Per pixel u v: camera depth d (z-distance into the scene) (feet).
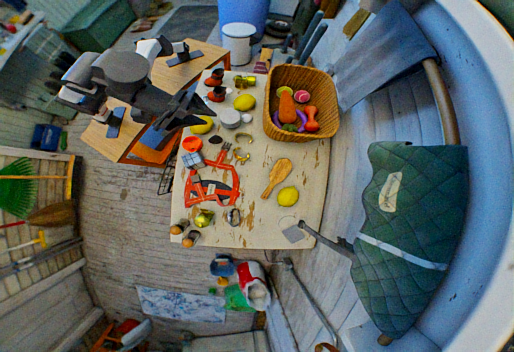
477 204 0.453
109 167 3.688
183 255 3.839
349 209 1.662
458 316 0.296
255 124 2.109
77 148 3.533
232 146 2.059
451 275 0.444
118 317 3.232
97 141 1.959
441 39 0.498
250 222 2.042
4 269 1.041
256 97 2.130
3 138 1.888
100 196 3.604
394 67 0.676
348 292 1.201
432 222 0.470
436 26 0.483
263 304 2.955
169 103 0.708
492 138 0.398
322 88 1.898
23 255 1.534
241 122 2.087
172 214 1.922
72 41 2.561
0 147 1.272
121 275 3.495
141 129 2.079
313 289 1.833
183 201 1.950
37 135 2.869
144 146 3.403
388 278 0.569
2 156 1.346
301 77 1.877
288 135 1.683
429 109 0.804
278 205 2.097
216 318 3.752
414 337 0.365
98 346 1.950
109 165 3.690
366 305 0.586
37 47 1.407
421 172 0.578
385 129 1.268
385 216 0.747
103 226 3.557
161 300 3.576
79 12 2.126
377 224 0.798
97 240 3.484
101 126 1.974
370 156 0.847
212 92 1.873
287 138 1.854
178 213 1.933
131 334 2.467
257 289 3.342
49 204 2.485
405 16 0.472
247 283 2.878
